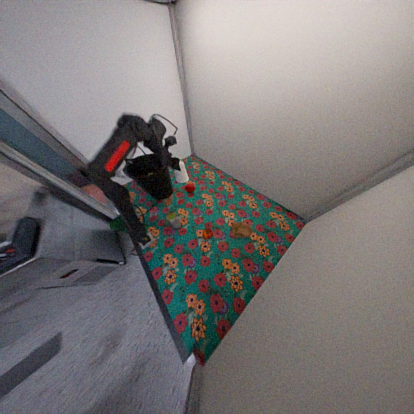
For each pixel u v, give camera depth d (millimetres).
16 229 611
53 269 682
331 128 401
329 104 375
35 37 423
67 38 460
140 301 1069
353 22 279
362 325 146
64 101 546
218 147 898
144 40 583
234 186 893
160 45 627
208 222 696
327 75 347
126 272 1232
